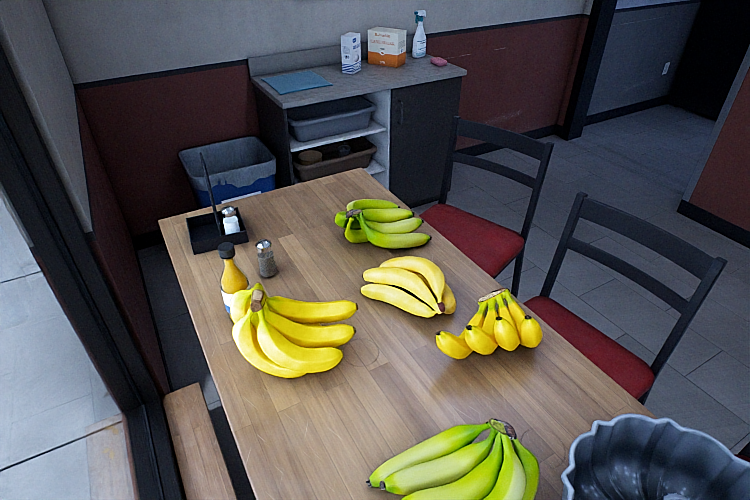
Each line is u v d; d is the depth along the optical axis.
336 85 2.499
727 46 4.231
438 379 0.801
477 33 3.256
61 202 1.116
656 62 4.453
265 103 2.569
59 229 1.146
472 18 3.171
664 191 3.420
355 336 0.880
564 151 3.964
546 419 0.738
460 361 0.832
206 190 2.425
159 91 2.450
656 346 2.227
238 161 2.826
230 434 1.865
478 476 0.590
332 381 0.798
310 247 1.106
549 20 3.517
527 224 1.626
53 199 1.104
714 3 4.216
